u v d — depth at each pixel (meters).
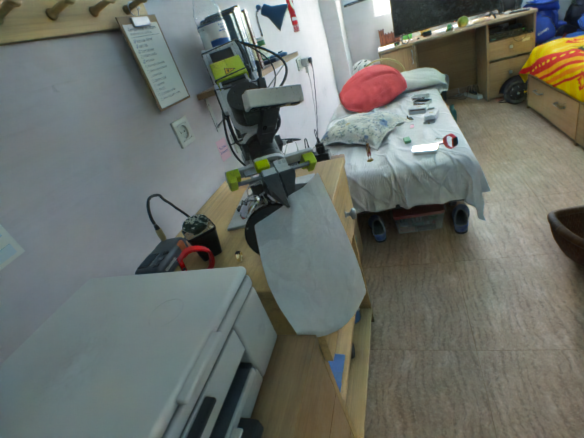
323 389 0.574
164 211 0.907
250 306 0.492
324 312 0.585
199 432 0.335
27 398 0.383
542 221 1.617
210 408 0.356
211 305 0.433
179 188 0.978
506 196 1.877
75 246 0.656
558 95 2.240
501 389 1.032
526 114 2.752
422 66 3.637
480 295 1.361
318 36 3.072
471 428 0.967
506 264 1.458
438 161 1.532
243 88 0.520
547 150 2.166
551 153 2.120
